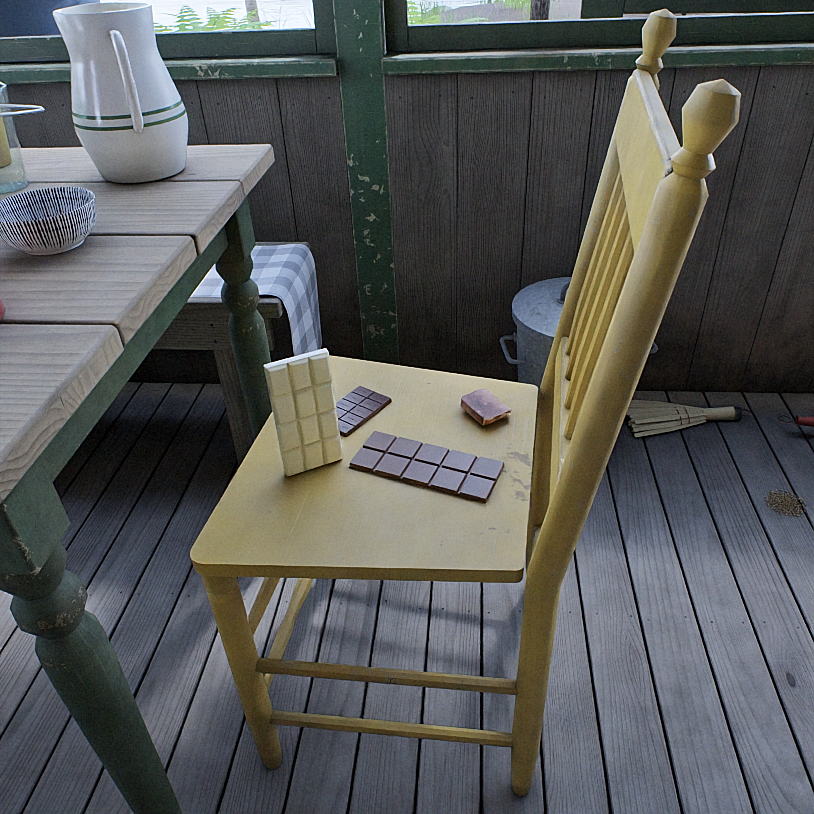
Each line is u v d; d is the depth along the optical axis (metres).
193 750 1.049
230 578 0.782
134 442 1.675
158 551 1.382
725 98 0.431
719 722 1.053
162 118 0.857
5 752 1.058
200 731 1.073
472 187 1.500
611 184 0.810
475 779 0.999
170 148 0.884
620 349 0.543
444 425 0.938
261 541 0.778
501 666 1.145
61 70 1.404
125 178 0.886
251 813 0.973
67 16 0.785
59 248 0.709
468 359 1.754
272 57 1.397
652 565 1.305
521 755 0.907
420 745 1.063
